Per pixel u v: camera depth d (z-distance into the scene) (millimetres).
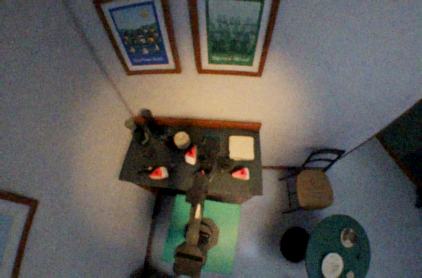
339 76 640
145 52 637
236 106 940
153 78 790
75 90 571
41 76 395
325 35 490
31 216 343
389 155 1865
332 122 964
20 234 293
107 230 795
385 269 1047
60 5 386
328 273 697
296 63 631
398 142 1686
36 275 306
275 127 1094
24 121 351
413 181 1562
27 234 313
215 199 1315
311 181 1324
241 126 1061
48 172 451
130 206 1092
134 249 1092
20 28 272
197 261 421
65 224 504
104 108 790
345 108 824
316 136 1144
